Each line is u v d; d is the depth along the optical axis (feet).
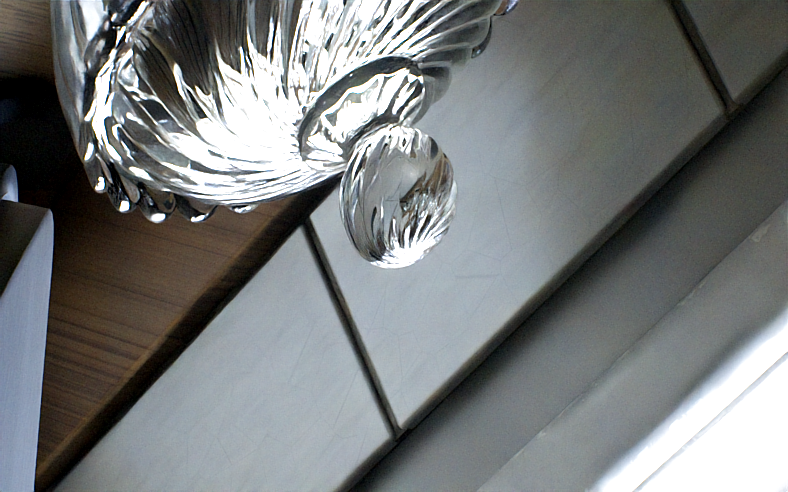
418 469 2.337
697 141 2.119
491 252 2.250
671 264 2.169
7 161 2.398
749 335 2.017
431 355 2.288
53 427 2.568
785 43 2.064
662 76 2.142
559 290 2.245
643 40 2.157
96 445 2.570
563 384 2.236
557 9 2.219
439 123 2.298
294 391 2.396
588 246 2.184
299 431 2.389
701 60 2.126
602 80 2.183
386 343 2.323
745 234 2.121
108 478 2.555
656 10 2.150
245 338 2.442
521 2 2.245
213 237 2.434
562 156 2.206
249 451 2.429
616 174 2.167
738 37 2.095
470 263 2.265
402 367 2.309
